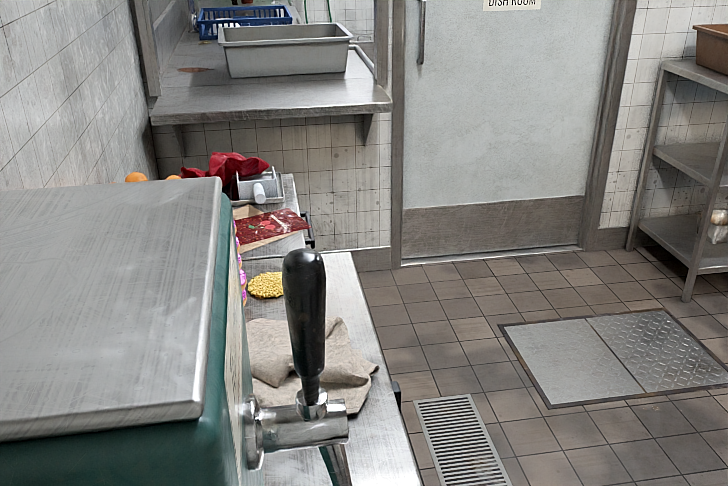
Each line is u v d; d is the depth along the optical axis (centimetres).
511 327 257.8
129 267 40.5
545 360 238.9
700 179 260.0
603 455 197.8
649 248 315.9
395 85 261.1
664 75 274.4
